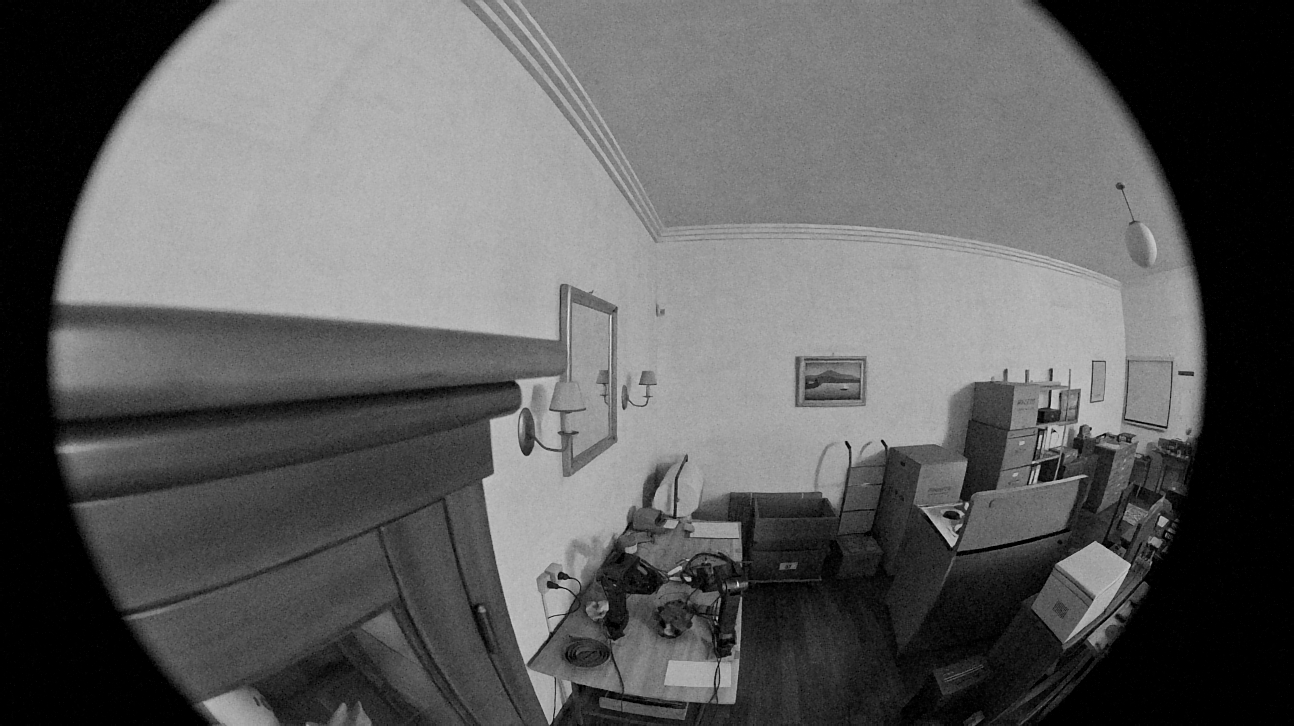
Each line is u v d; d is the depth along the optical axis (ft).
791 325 8.774
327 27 0.578
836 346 8.436
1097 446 3.820
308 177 1.065
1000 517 2.928
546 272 3.723
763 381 9.013
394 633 1.386
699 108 3.985
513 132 2.799
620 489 6.405
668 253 9.635
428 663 0.369
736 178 6.199
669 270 9.641
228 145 0.522
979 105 1.881
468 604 0.515
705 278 9.376
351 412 0.303
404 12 0.999
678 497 7.540
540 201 3.484
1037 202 3.252
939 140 3.194
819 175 5.559
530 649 2.866
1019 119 1.552
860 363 8.200
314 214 1.177
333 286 1.388
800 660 4.085
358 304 1.566
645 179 6.471
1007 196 3.746
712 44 2.558
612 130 4.672
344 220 1.375
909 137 3.467
